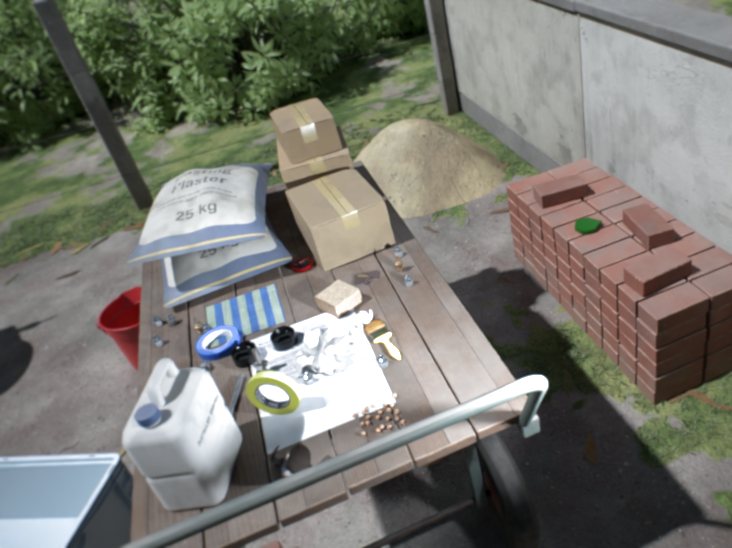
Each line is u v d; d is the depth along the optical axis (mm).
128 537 1968
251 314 1833
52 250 3968
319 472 1052
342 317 1757
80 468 1963
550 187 2705
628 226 2464
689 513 1919
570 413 2299
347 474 1322
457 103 4748
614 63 2714
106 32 5213
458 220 3518
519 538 1714
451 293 1771
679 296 2113
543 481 2087
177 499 1282
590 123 3077
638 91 2621
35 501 2089
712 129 2279
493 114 4230
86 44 5319
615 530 1911
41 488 2043
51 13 3562
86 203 4479
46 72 5462
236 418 1505
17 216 4511
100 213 4326
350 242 1951
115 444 2524
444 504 2073
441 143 3751
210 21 5198
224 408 1379
